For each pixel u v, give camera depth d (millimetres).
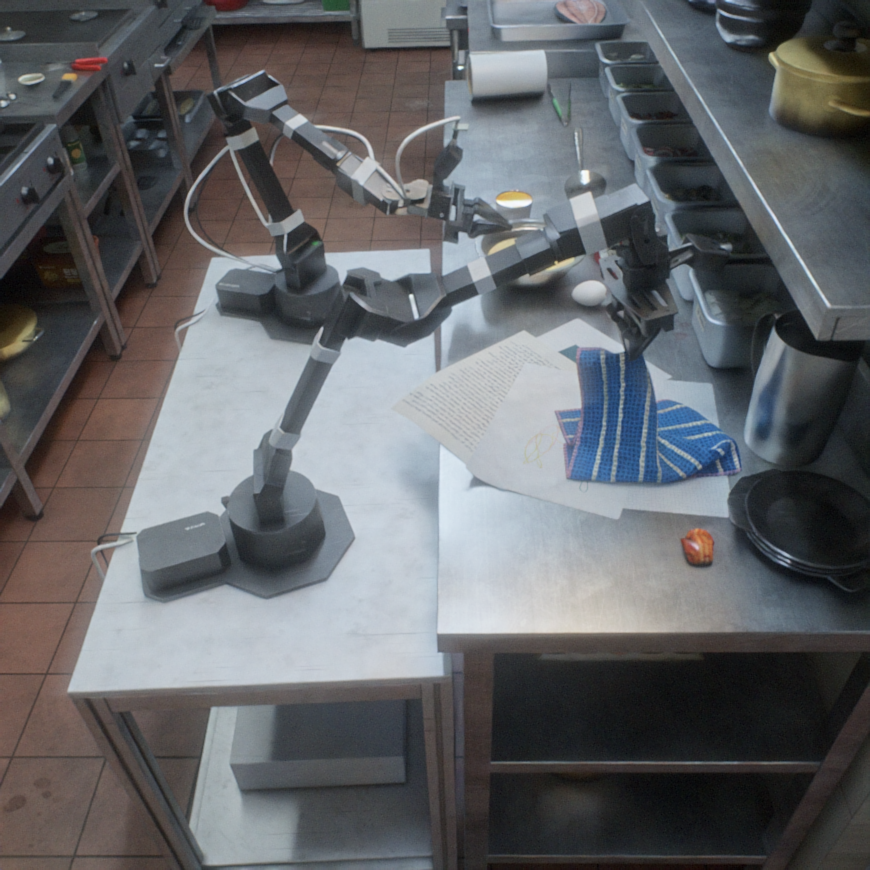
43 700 1856
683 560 1023
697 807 1444
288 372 1519
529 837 1413
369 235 3419
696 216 1492
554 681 1274
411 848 1453
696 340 1365
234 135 1453
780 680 1265
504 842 1408
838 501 1054
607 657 1278
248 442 1378
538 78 2126
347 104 4526
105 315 2697
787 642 956
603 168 1864
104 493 2339
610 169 1859
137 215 2977
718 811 1438
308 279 1584
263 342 1591
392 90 4669
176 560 1122
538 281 1440
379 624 1101
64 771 1731
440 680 1047
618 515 1079
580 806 1450
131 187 2943
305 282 1578
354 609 1120
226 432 1398
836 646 959
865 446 1121
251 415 1430
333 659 1063
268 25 5664
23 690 1877
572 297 1472
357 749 1485
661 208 1559
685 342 1362
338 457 1345
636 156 1772
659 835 1410
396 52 5164
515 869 1564
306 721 1528
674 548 1037
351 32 5497
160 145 3616
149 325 2966
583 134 2009
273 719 1533
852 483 1113
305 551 1162
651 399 1101
